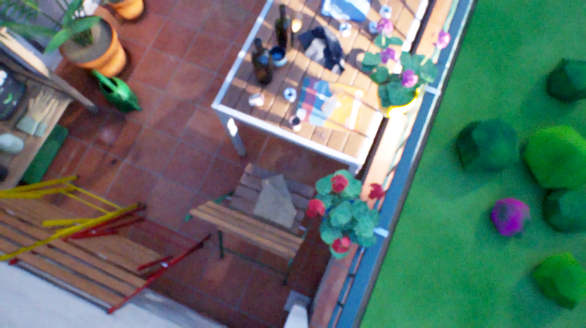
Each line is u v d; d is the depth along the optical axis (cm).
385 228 123.0
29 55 189.4
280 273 224.0
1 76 209.2
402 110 143.8
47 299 128.8
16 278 135.7
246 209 188.9
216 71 260.1
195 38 267.0
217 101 174.2
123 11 259.2
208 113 251.7
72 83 259.3
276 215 186.3
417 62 136.9
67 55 233.0
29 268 154.2
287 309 217.7
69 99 227.3
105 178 241.1
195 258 227.1
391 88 133.3
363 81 175.5
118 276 158.7
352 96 173.2
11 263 146.6
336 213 117.6
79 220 193.0
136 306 169.2
